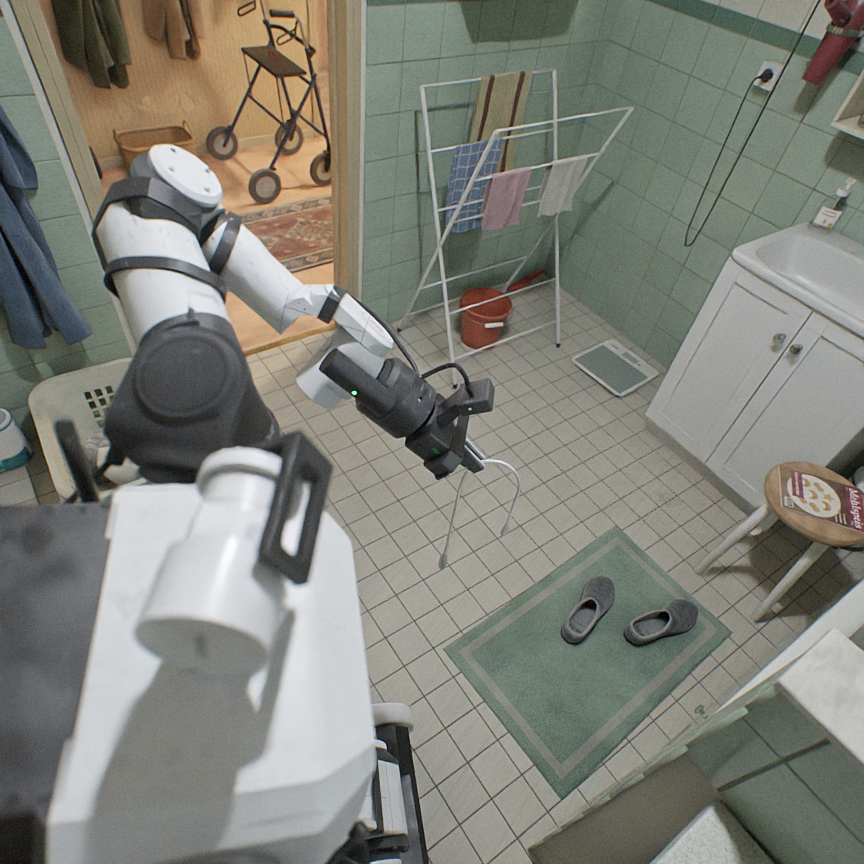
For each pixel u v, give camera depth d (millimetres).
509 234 2837
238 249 674
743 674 1819
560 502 2186
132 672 356
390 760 978
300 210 3372
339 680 394
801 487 1718
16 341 1795
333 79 1941
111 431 461
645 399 2611
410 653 1756
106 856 309
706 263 2405
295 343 2618
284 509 313
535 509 2153
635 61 2330
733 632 1909
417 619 1831
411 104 2087
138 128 3426
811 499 1692
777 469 1762
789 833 676
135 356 477
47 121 1549
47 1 2884
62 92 1518
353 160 2103
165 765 328
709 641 1874
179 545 301
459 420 839
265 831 331
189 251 585
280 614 368
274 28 3289
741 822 750
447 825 1479
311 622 401
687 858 704
